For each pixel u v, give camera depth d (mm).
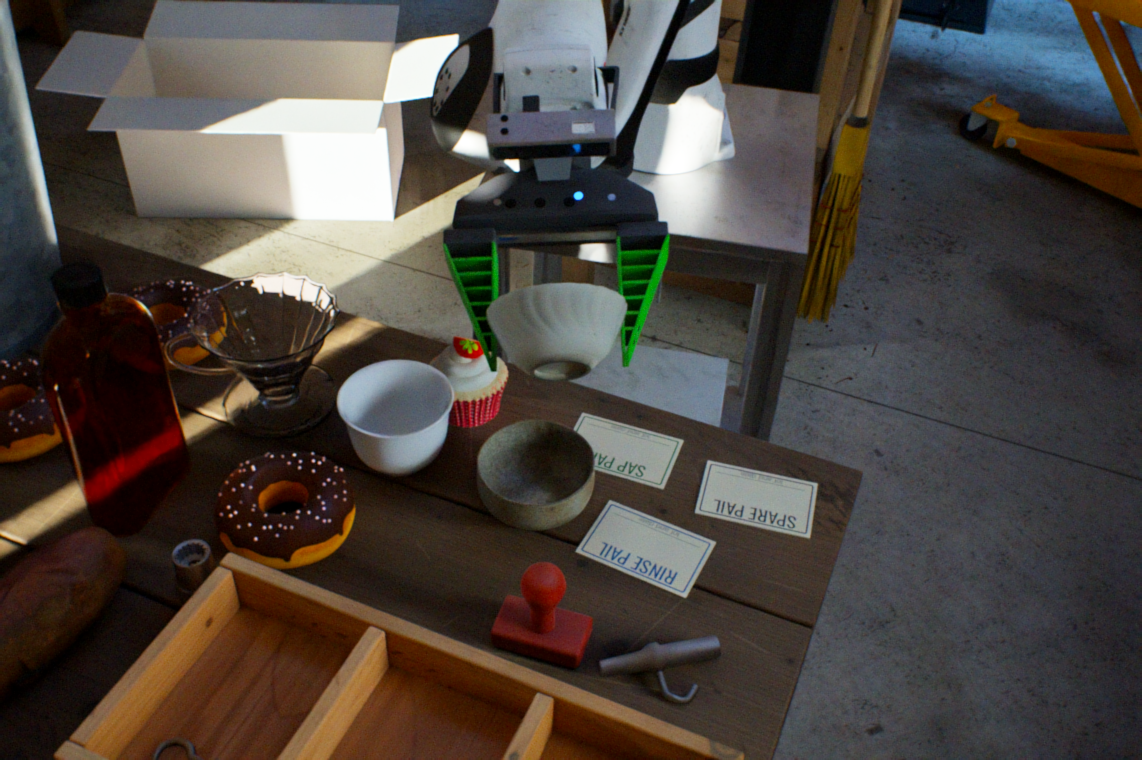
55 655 740
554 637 762
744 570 839
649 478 905
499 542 851
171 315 1015
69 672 753
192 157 2358
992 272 2400
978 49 3249
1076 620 1709
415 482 896
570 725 708
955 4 3273
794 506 887
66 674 752
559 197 806
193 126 2177
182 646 730
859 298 2314
